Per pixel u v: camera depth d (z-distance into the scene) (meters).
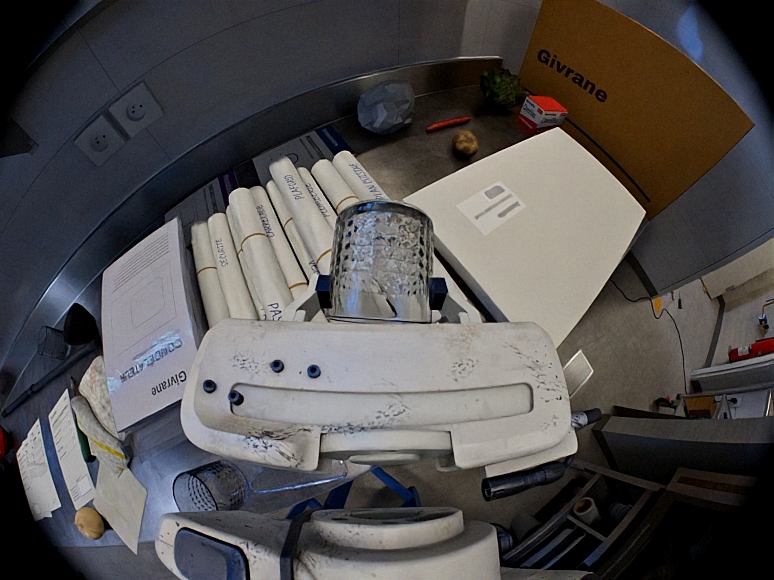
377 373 0.107
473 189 0.397
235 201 0.352
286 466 0.070
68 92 0.115
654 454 0.585
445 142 0.504
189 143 0.380
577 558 0.446
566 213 0.384
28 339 0.263
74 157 0.201
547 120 0.488
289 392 0.100
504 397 0.102
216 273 0.361
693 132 0.232
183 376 0.233
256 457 0.069
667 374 1.073
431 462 1.018
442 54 0.498
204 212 0.435
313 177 0.465
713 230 0.663
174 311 0.263
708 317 1.197
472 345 0.119
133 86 0.207
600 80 0.376
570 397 1.096
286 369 0.105
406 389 0.103
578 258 0.350
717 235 0.645
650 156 0.376
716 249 0.676
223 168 0.471
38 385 0.248
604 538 0.411
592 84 0.404
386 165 0.474
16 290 0.194
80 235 0.309
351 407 0.098
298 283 0.339
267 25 0.270
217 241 0.366
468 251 0.353
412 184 0.454
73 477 0.196
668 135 0.298
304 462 0.075
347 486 0.582
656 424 0.632
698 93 0.167
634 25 0.192
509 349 0.118
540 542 0.606
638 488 0.482
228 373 0.099
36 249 0.216
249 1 0.211
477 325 0.129
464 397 0.103
